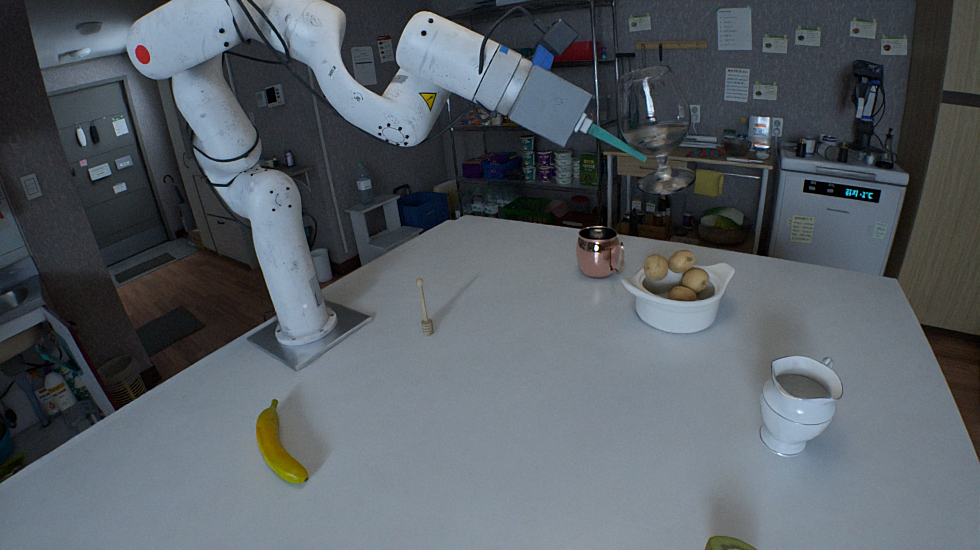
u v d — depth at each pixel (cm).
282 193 65.8
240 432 56.5
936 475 33.6
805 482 38.6
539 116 43.4
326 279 315.4
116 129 401.3
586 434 51.6
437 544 39.8
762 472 41.3
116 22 271.0
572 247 104.6
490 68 44.0
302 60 49.1
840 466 39.0
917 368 48.9
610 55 272.1
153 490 46.0
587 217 302.8
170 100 334.0
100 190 400.0
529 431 53.4
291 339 75.3
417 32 42.6
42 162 149.4
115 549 37.4
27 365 150.2
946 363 149.3
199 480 48.0
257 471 49.7
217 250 394.7
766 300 72.9
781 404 40.6
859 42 179.2
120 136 407.1
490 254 105.9
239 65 298.2
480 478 47.4
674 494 41.5
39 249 154.5
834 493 36.3
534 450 50.4
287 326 75.4
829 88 200.0
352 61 290.9
